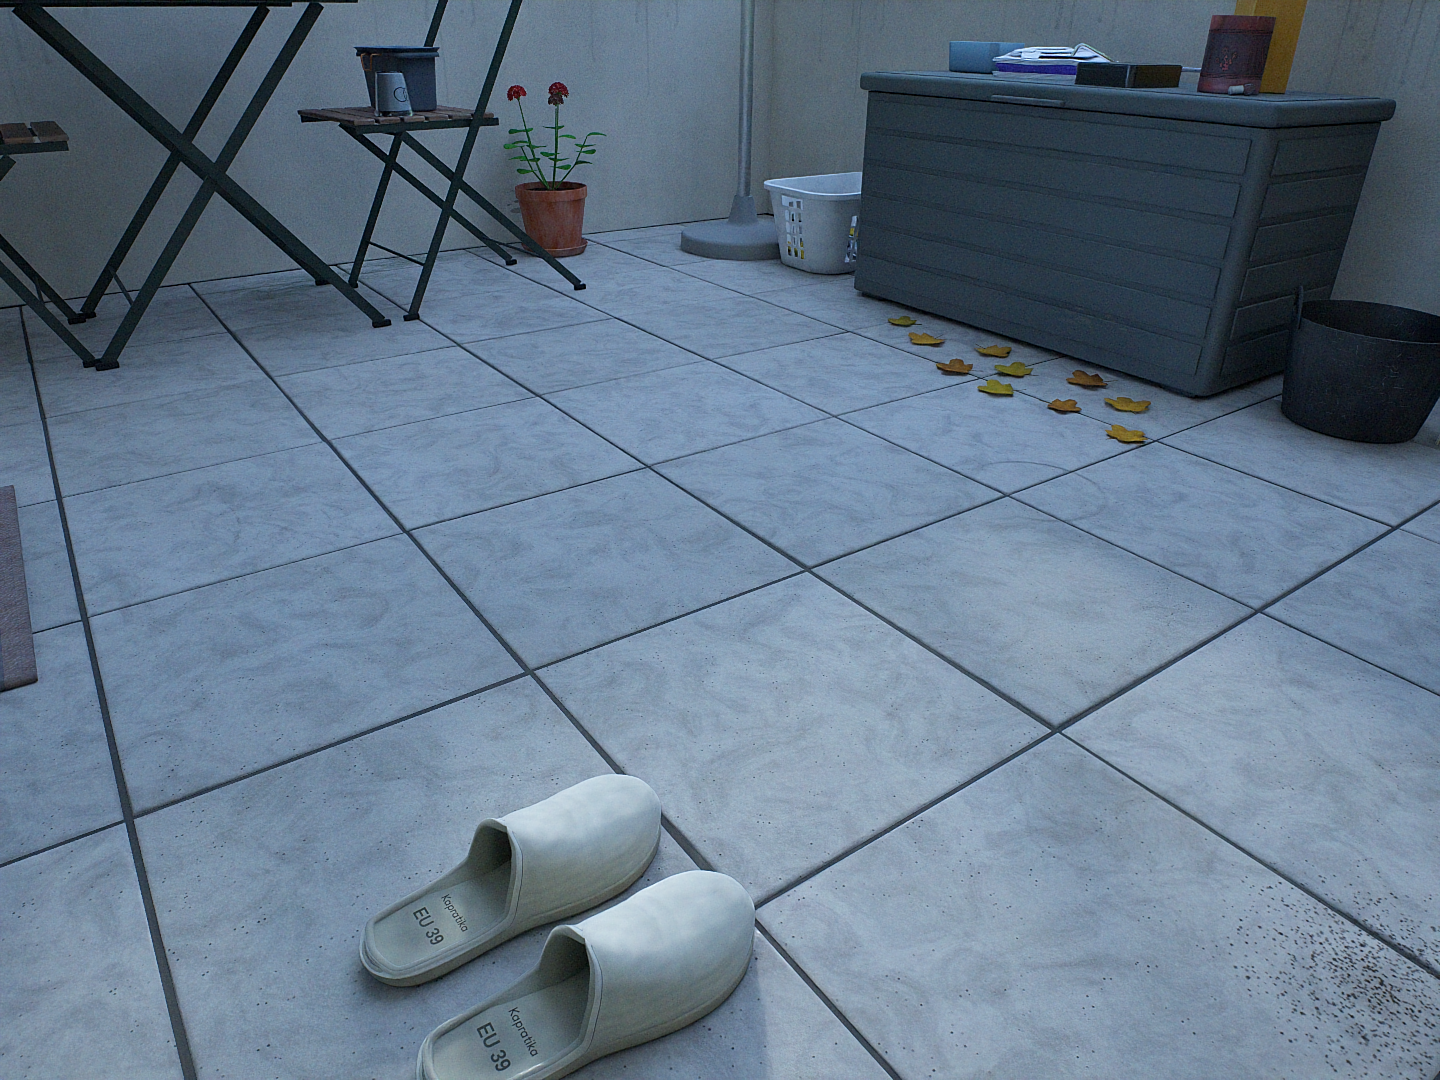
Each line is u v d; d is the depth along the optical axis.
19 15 2.036
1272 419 1.807
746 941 0.726
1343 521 1.433
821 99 3.293
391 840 0.851
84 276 2.490
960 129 2.159
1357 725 1.006
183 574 1.253
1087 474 1.570
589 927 0.677
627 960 0.662
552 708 1.020
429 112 2.265
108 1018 0.691
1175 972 0.738
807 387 1.925
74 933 0.755
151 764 0.932
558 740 0.975
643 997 0.663
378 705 1.020
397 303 2.471
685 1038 0.687
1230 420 1.798
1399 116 1.944
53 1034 0.678
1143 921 0.781
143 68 2.388
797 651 1.119
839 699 1.040
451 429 1.707
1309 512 1.459
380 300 2.490
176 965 0.732
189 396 1.845
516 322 2.318
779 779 0.928
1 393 1.855
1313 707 1.032
